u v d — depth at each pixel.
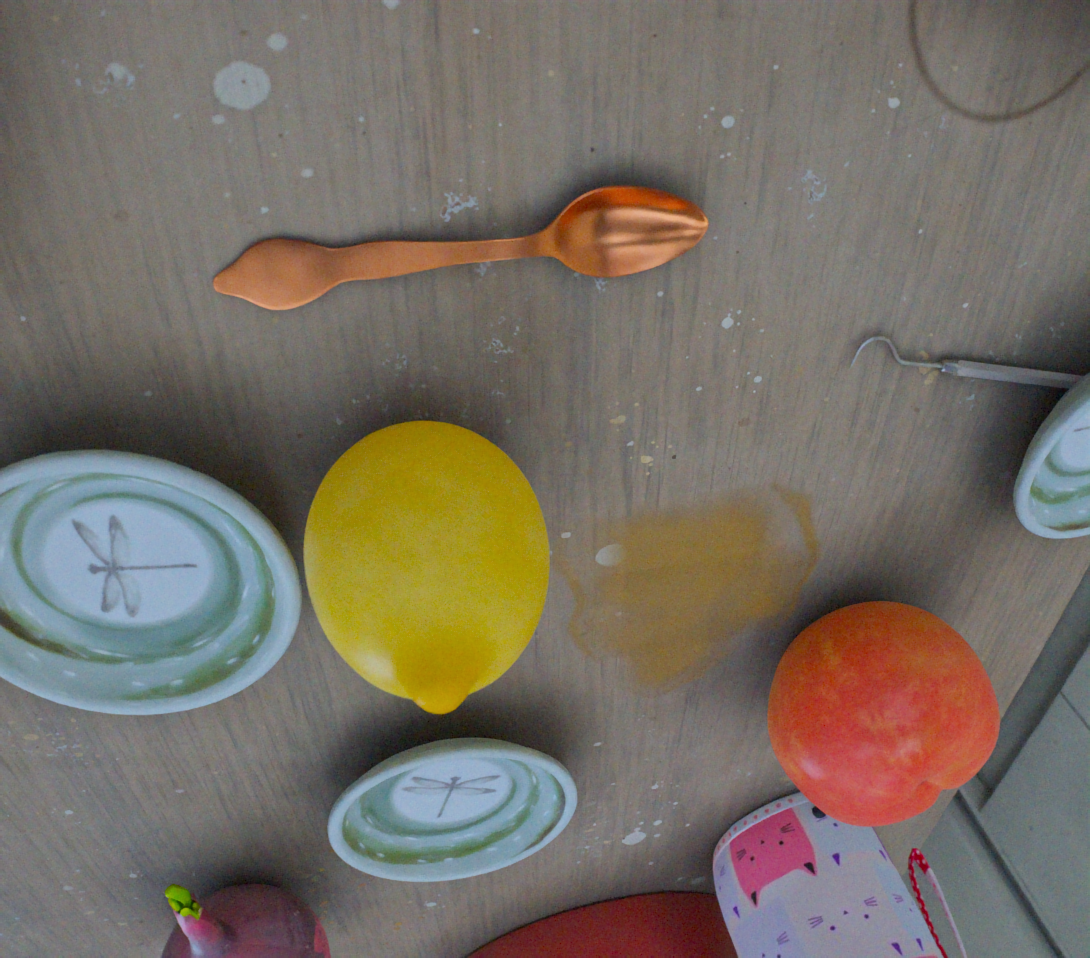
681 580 0.288
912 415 0.266
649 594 0.289
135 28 0.153
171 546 0.223
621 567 0.278
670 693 0.330
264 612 0.236
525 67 0.176
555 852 0.393
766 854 0.387
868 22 0.184
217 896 0.335
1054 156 0.216
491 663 0.181
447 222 0.194
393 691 0.184
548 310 0.214
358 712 0.296
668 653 0.312
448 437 0.197
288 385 0.211
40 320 0.185
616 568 0.278
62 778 0.286
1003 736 1.996
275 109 0.170
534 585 0.188
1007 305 0.246
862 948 0.341
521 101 0.180
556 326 0.218
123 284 0.185
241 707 0.281
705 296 0.222
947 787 0.281
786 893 0.370
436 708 0.170
